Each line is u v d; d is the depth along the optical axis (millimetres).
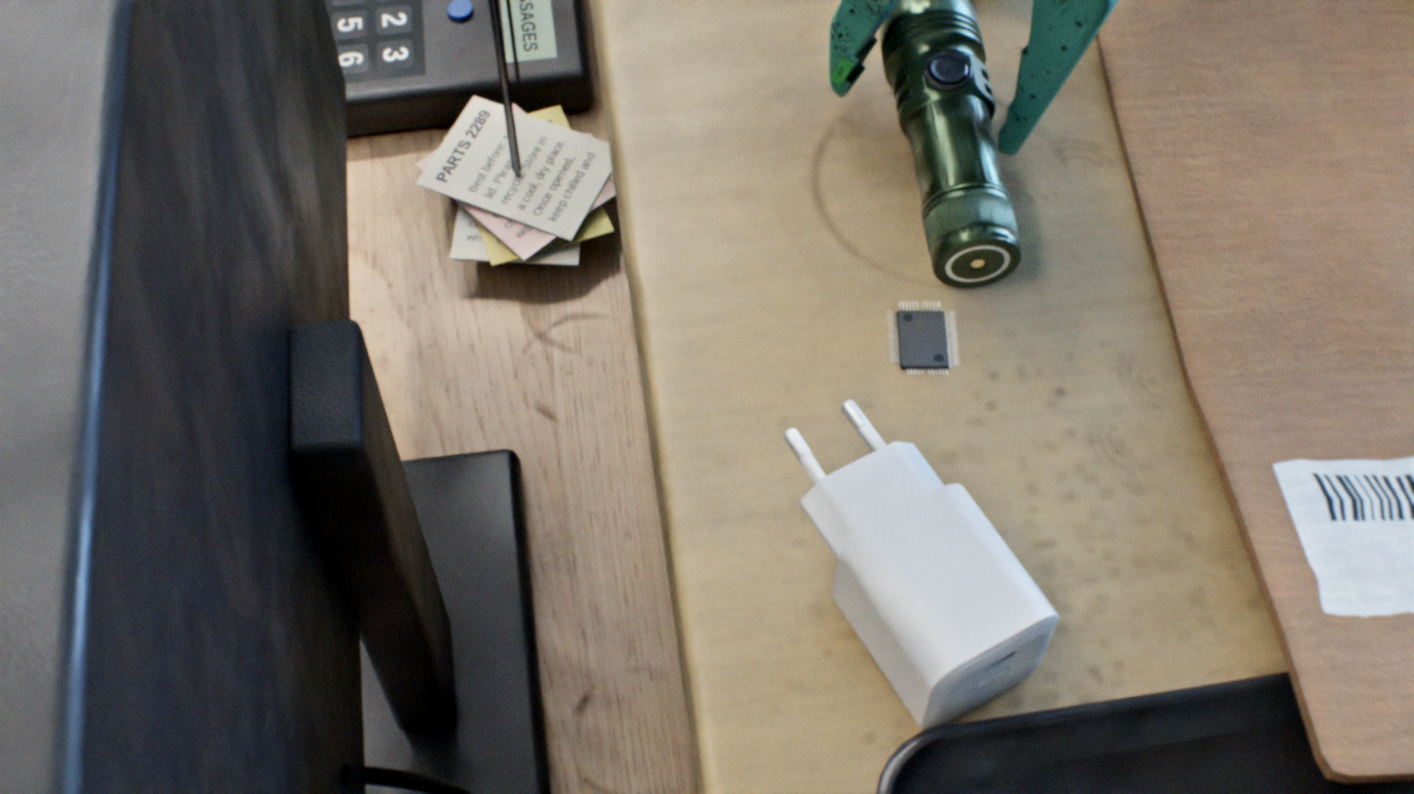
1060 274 497
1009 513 454
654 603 738
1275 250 495
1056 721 407
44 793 268
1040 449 465
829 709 425
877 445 435
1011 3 556
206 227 420
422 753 687
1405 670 409
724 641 435
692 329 486
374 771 534
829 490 422
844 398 474
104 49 355
